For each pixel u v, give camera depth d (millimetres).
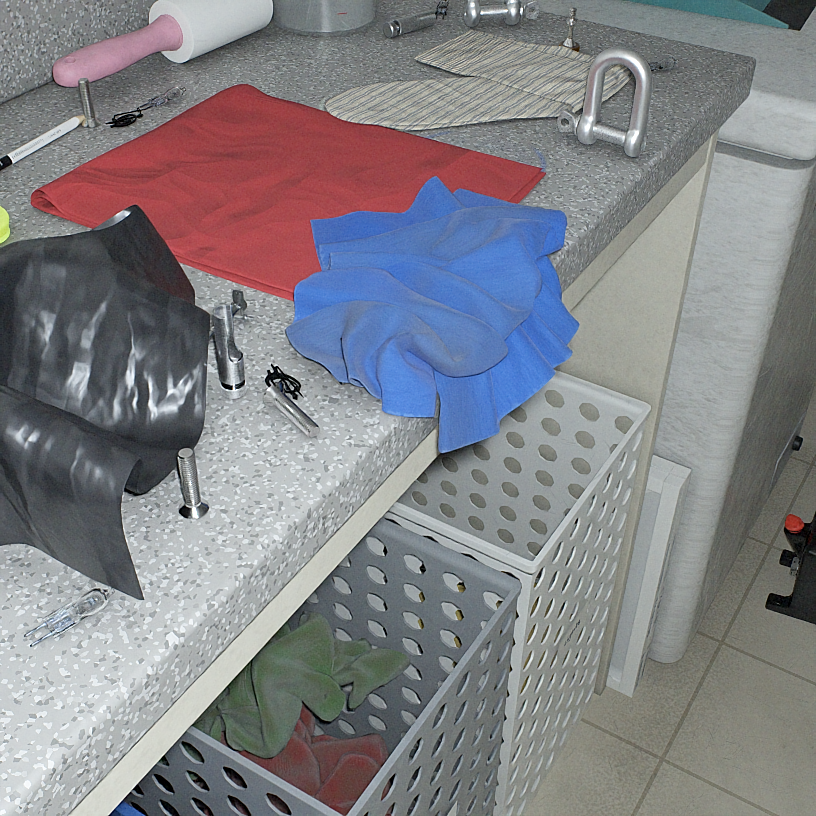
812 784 1428
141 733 465
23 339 563
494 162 798
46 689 443
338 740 1167
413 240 690
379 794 859
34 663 453
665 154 829
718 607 1657
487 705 1049
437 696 900
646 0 1211
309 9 1046
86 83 823
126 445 526
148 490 502
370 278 631
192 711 543
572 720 1450
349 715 1283
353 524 630
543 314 670
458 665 924
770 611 1652
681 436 1292
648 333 1163
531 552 1447
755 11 1166
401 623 1126
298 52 963
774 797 1413
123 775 507
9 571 492
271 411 581
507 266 639
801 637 1615
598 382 1234
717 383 1225
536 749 1314
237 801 1099
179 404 568
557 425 1302
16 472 450
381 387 579
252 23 968
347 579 1135
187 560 498
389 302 610
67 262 580
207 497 530
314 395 592
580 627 1278
